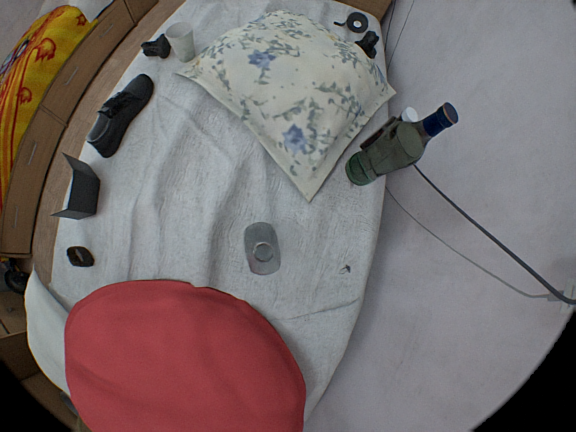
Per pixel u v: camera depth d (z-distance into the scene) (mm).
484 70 247
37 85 543
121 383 108
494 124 224
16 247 445
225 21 609
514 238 136
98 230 366
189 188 426
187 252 379
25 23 510
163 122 470
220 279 371
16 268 416
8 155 427
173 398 123
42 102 617
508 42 164
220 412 124
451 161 339
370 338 356
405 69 613
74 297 286
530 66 122
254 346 249
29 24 557
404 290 345
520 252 115
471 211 249
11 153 448
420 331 233
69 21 586
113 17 906
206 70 451
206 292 344
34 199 643
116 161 426
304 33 446
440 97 407
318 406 312
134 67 521
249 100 413
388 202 562
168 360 173
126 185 411
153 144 449
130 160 431
